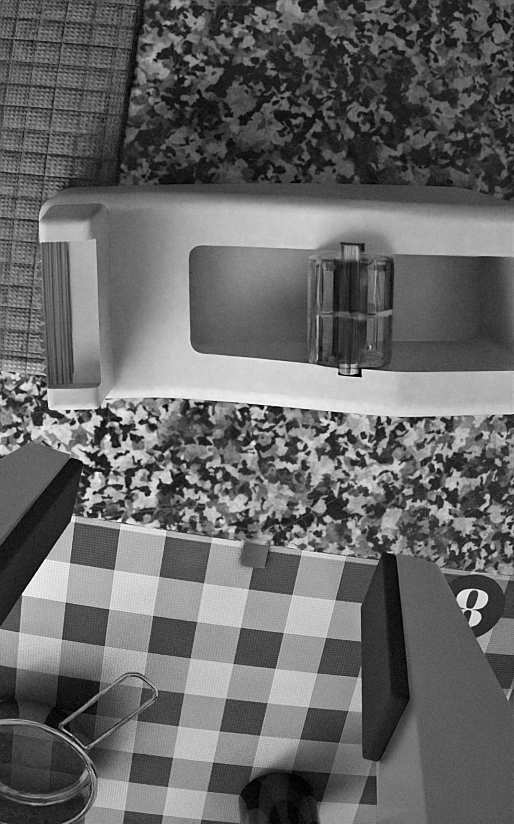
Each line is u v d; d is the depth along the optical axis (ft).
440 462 1.115
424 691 0.278
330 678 1.674
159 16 0.939
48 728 1.547
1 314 1.011
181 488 1.097
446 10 0.960
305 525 1.124
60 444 1.069
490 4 0.961
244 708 1.678
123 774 1.704
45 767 1.687
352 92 0.981
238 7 0.943
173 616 1.609
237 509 1.110
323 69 0.971
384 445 1.103
